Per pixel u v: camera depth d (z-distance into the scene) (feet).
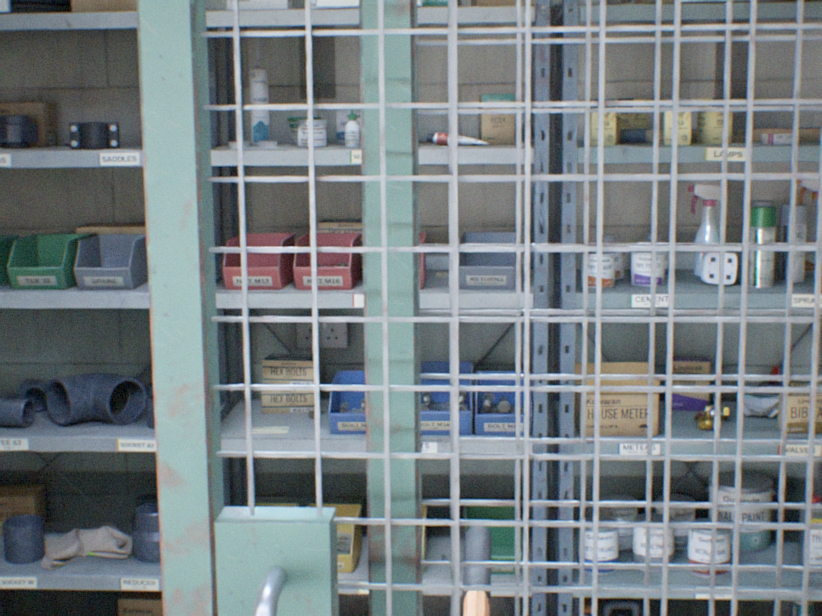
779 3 10.007
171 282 2.941
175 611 3.073
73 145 10.857
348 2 10.213
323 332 12.059
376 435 3.179
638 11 10.087
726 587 10.808
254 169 11.981
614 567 3.262
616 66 11.609
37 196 12.160
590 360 12.067
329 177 2.943
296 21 10.275
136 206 12.113
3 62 11.972
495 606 12.528
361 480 12.408
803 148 10.176
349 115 10.793
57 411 11.480
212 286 3.024
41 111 11.521
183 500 3.025
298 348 12.235
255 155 10.474
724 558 10.962
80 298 10.769
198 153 2.894
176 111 2.876
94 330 12.339
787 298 3.111
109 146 10.897
